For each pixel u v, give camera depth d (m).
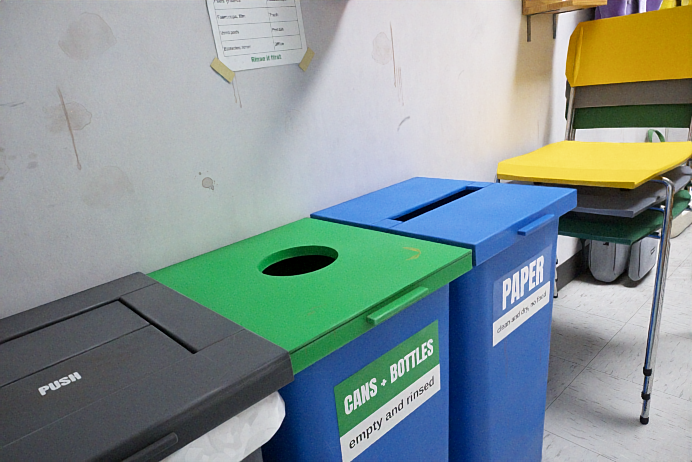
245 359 0.485
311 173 0.991
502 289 0.823
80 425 0.417
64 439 0.402
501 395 0.894
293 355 0.514
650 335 1.118
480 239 0.733
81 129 0.702
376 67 1.071
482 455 0.902
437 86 1.218
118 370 0.504
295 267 0.966
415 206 0.952
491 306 0.808
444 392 0.757
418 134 1.194
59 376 0.507
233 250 0.843
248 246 0.852
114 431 0.404
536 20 1.486
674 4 1.976
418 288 0.635
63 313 0.655
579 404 1.256
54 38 0.665
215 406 0.443
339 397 0.594
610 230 1.165
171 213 0.808
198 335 0.546
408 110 1.159
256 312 0.601
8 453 0.394
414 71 1.154
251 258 0.782
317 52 0.960
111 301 0.683
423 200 0.983
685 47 1.329
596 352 1.456
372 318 0.574
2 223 0.655
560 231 1.231
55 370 0.520
